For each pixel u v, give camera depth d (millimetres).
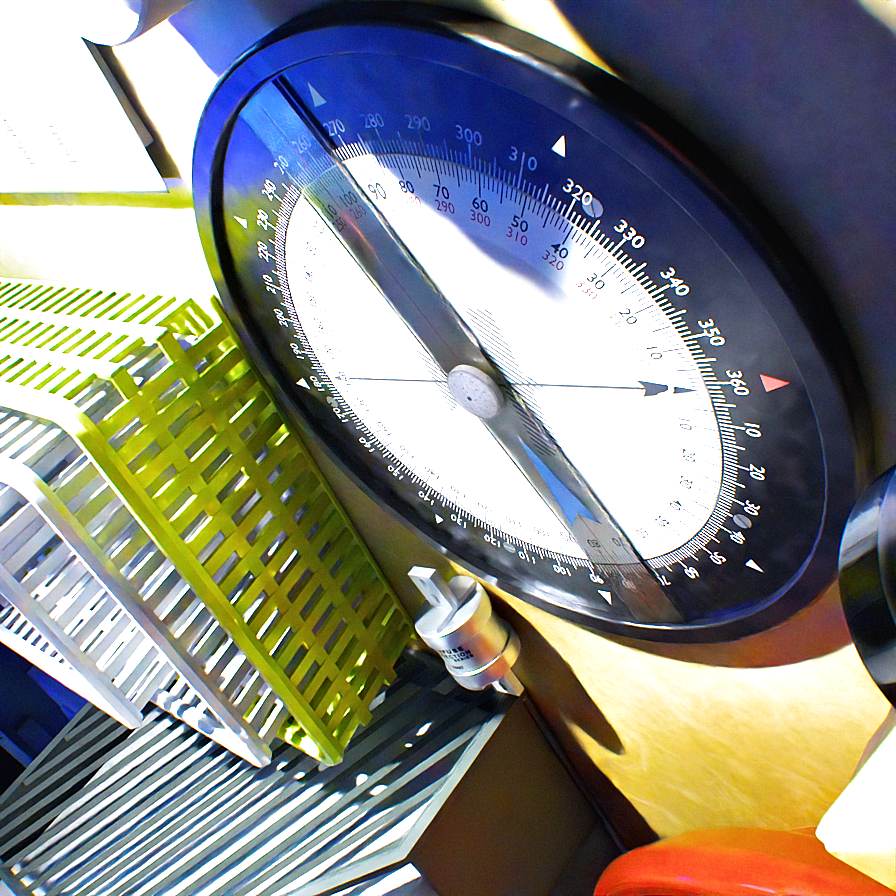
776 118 168
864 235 174
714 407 221
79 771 541
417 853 379
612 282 213
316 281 283
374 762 456
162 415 326
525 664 399
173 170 297
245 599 362
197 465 339
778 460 220
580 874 458
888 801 204
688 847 310
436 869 388
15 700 2354
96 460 308
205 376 338
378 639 424
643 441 244
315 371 321
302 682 417
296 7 218
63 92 295
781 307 186
